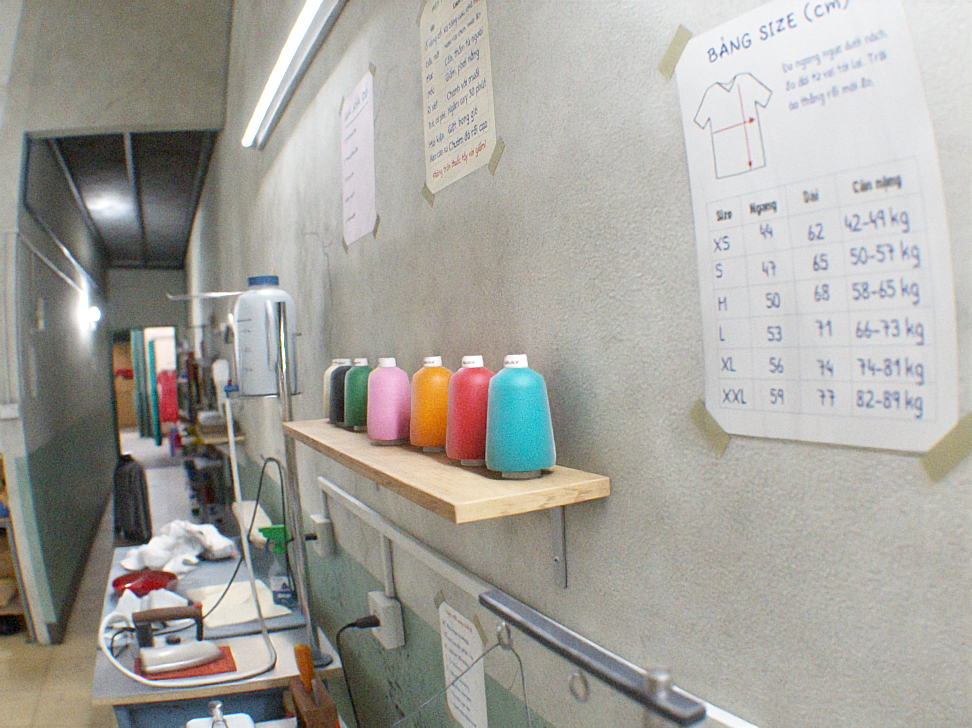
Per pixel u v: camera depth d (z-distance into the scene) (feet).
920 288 1.070
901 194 1.083
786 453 1.402
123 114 10.835
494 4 2.411
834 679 1.252
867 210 1.161
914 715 1.044
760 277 1.440
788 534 1.398
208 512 14.906
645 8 1.667
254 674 4.503
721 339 1.567
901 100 1.043
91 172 15.366
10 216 9.947
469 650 3.036
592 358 2.052
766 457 1.457
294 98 5.818
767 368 1.442
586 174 2.003
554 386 2.254
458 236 2.834
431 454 2.642
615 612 2.005
